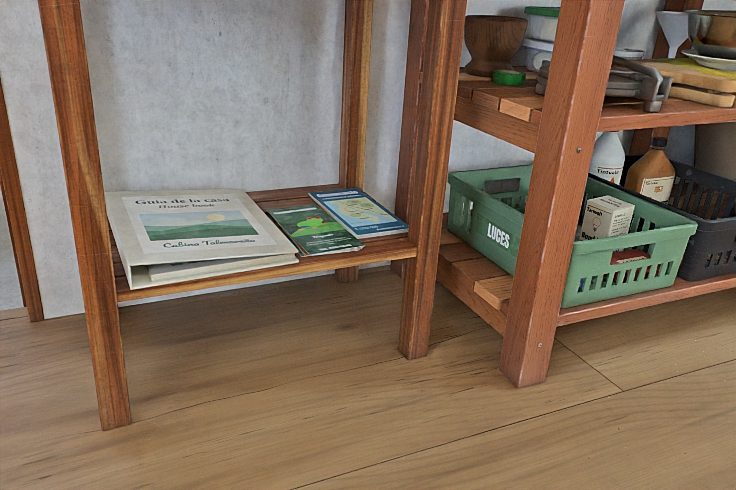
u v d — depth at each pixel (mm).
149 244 912
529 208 985
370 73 1284
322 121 1281
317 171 1320
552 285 1005
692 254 1178
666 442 971
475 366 1128
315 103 1259
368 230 1083
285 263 956
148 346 1133
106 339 871
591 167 1414
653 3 1523
